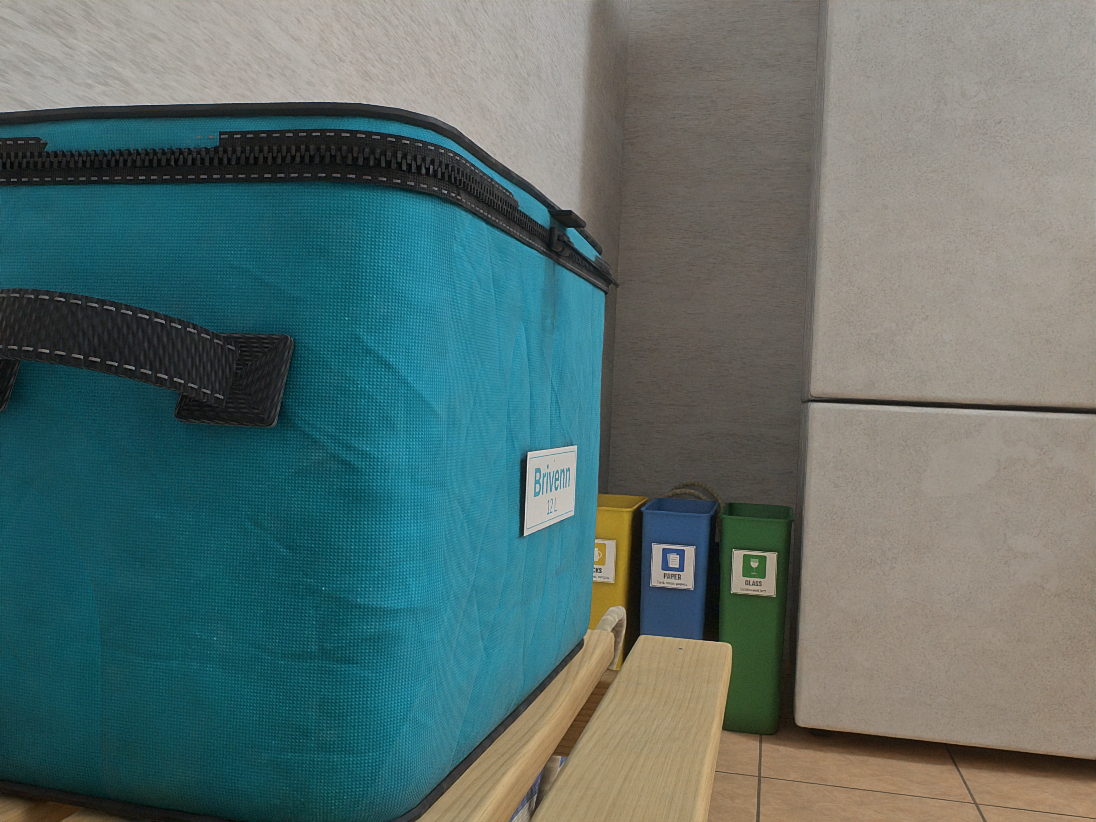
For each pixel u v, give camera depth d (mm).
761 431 2388
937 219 1688
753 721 1810
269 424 297
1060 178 1645
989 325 1669
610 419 2458
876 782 1603
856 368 1716
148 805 327
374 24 956
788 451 2374
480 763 397
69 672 325
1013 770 1686
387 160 308
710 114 2416
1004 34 1665
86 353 279
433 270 322
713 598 2182
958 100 1681
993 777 1649
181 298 317
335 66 877
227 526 312
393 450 313
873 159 1711
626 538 1862
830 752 1735
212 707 314
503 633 398
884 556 1706
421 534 320
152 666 318
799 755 1713
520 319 404
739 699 1815
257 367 303
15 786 339
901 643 1699
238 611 312
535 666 451
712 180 2414
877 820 1453
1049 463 1648
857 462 1716
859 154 1716
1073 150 1641
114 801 329
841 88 1723
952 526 1682
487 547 375
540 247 431
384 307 311
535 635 446
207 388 296
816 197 1870
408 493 317
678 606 1837
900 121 1701
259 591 311
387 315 311
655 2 2446
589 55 1990
